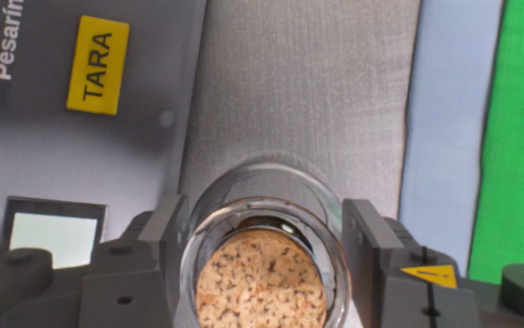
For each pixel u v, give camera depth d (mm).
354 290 122
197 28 204
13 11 175
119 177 185
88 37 178
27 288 88
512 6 197
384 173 207
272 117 215
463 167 199
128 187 186
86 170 182
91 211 182
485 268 193
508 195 193
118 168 185
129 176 186
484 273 193
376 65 210
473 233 197
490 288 94
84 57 178
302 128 213
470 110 199
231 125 217
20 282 87
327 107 212
